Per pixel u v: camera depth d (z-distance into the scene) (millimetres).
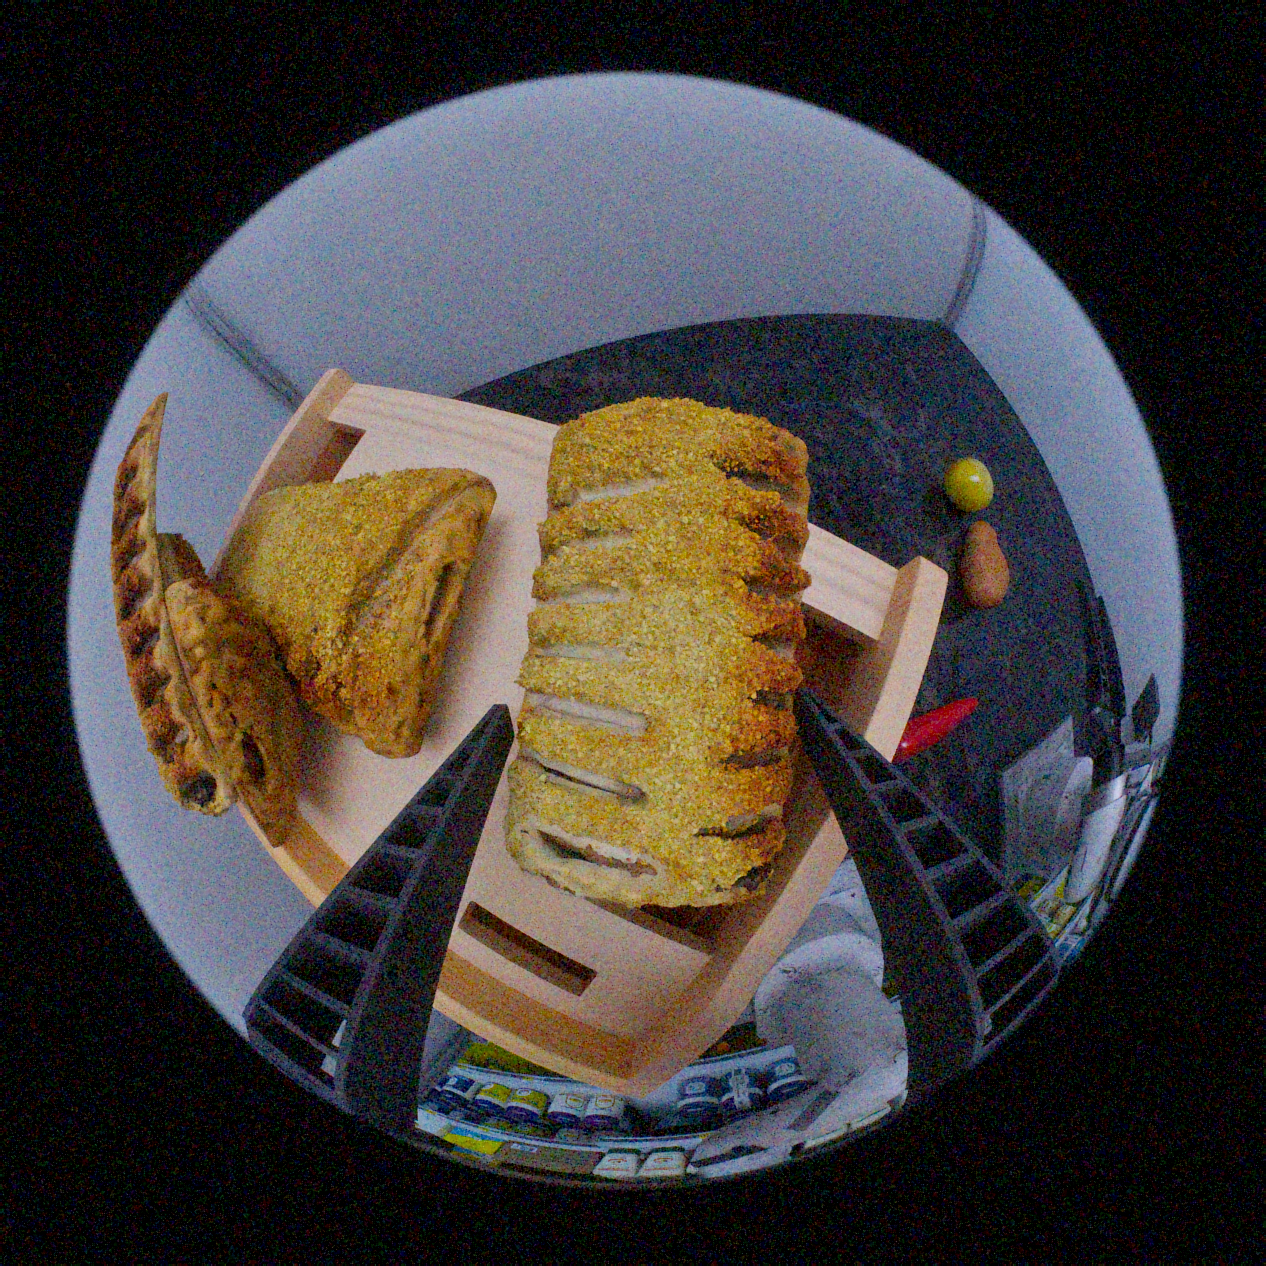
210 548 248
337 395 178
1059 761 269
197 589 71
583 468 116
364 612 96
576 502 116
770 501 104
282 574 105
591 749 98
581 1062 82
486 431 158
